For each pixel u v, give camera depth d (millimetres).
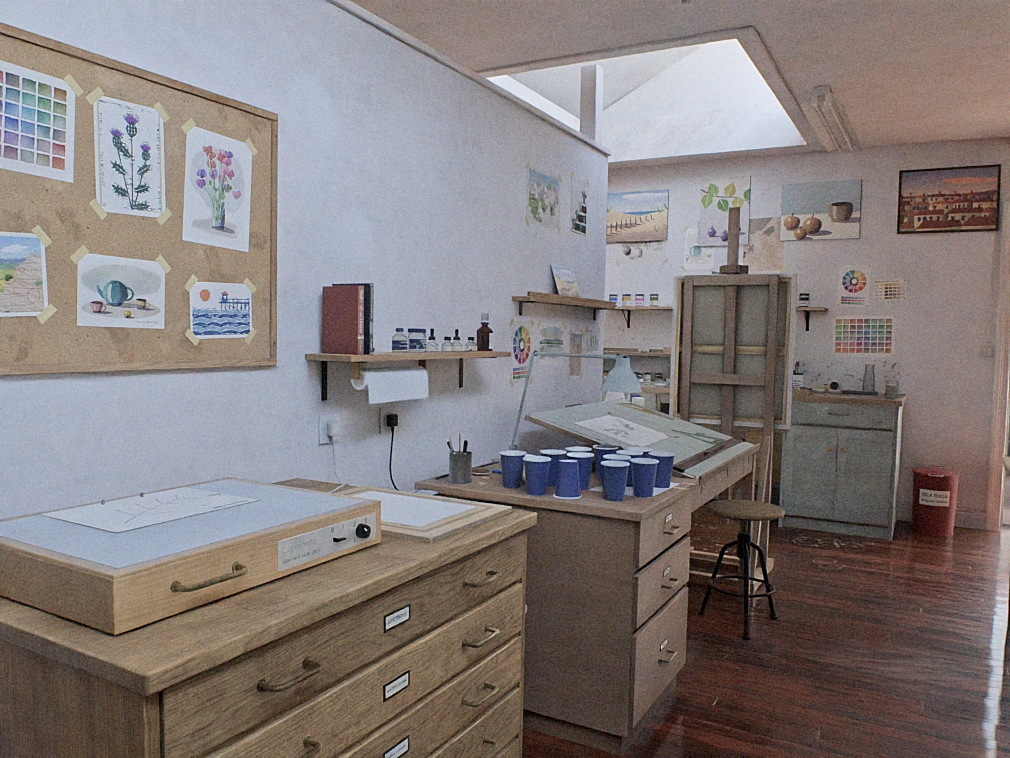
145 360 1739
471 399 2989
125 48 1665
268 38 2017
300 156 2141
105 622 1017
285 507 1416
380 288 2476
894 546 4805
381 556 1416
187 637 1022
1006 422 5179
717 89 5732
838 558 4526
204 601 1134
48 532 1203
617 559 2310
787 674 2942
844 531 5105
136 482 1745
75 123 1567
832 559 4504
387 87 2455
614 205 6457
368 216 2407
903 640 3286
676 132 5884
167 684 935
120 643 995
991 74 3927
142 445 1754
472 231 2938
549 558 2420
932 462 5419
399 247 2551
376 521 1480
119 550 1117
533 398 3445
